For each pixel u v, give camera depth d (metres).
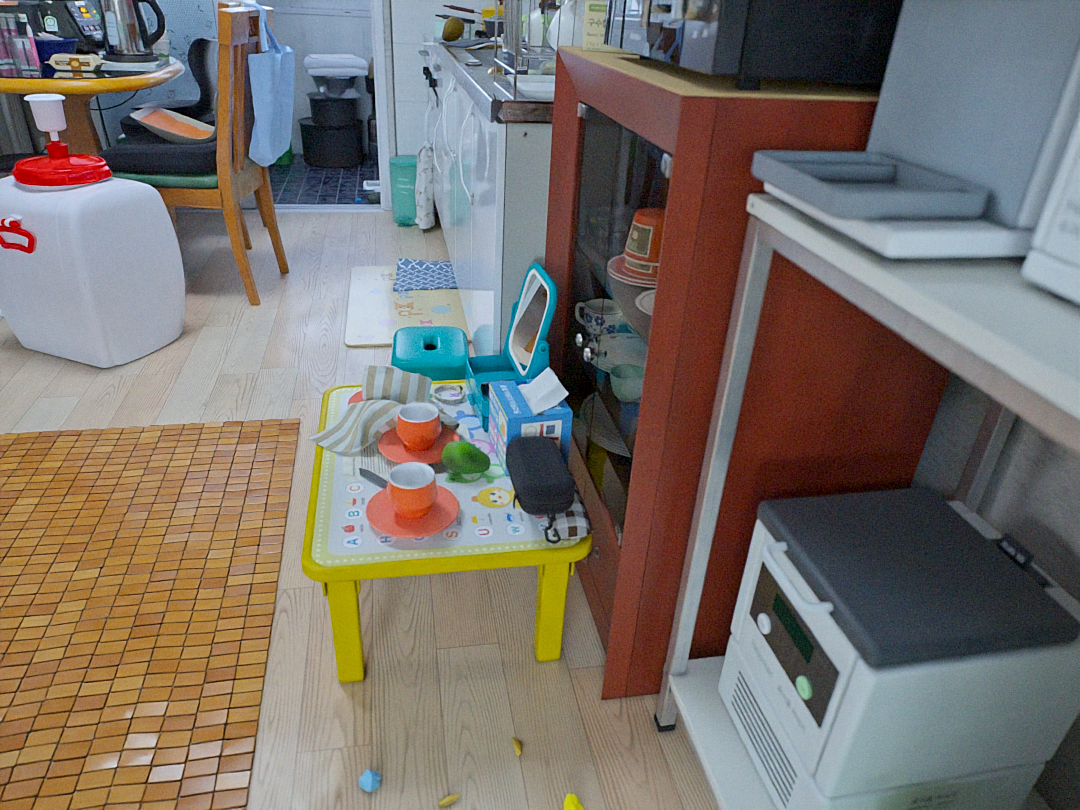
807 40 0.797
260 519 1.628
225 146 2.412
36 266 2.074
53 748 1.129
